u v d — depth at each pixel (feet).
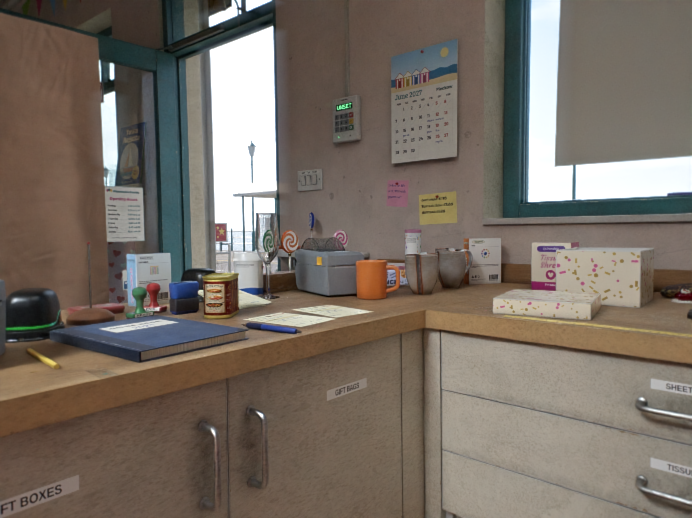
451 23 6.041
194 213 10.598
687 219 4.625
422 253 4.862
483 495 3.655
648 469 2.991
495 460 3.584
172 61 9.839
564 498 3.299
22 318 2.900
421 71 6.237
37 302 2.932
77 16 12.109
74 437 2.128
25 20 4.415
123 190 9.286
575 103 5.734
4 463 1.957
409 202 6.516
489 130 5.938
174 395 2.439
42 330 2.932
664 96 5.207
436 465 3.889
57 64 4.577
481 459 3.651
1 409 1.896
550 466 3.344
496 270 5.544
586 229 5.194
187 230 10.326
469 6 5.891
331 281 4.532
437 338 3.832
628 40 5.388
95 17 11.622
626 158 5.439
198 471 2.544
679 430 2.885
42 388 2.029
